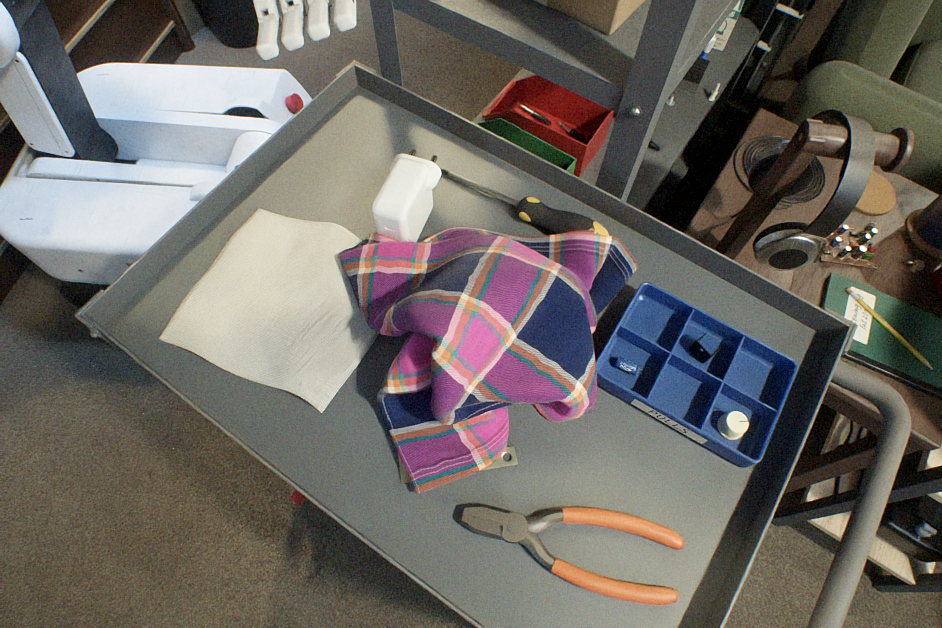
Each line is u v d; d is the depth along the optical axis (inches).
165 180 42.93
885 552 41.10
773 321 21.18
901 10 35.31
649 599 16.65
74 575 44.44
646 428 19.37
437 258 20.70
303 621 43.40
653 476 18.67
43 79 36.80
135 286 21.18
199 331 20.64
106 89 47.40
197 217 22.08
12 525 45.98
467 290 17.48
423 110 24.86
